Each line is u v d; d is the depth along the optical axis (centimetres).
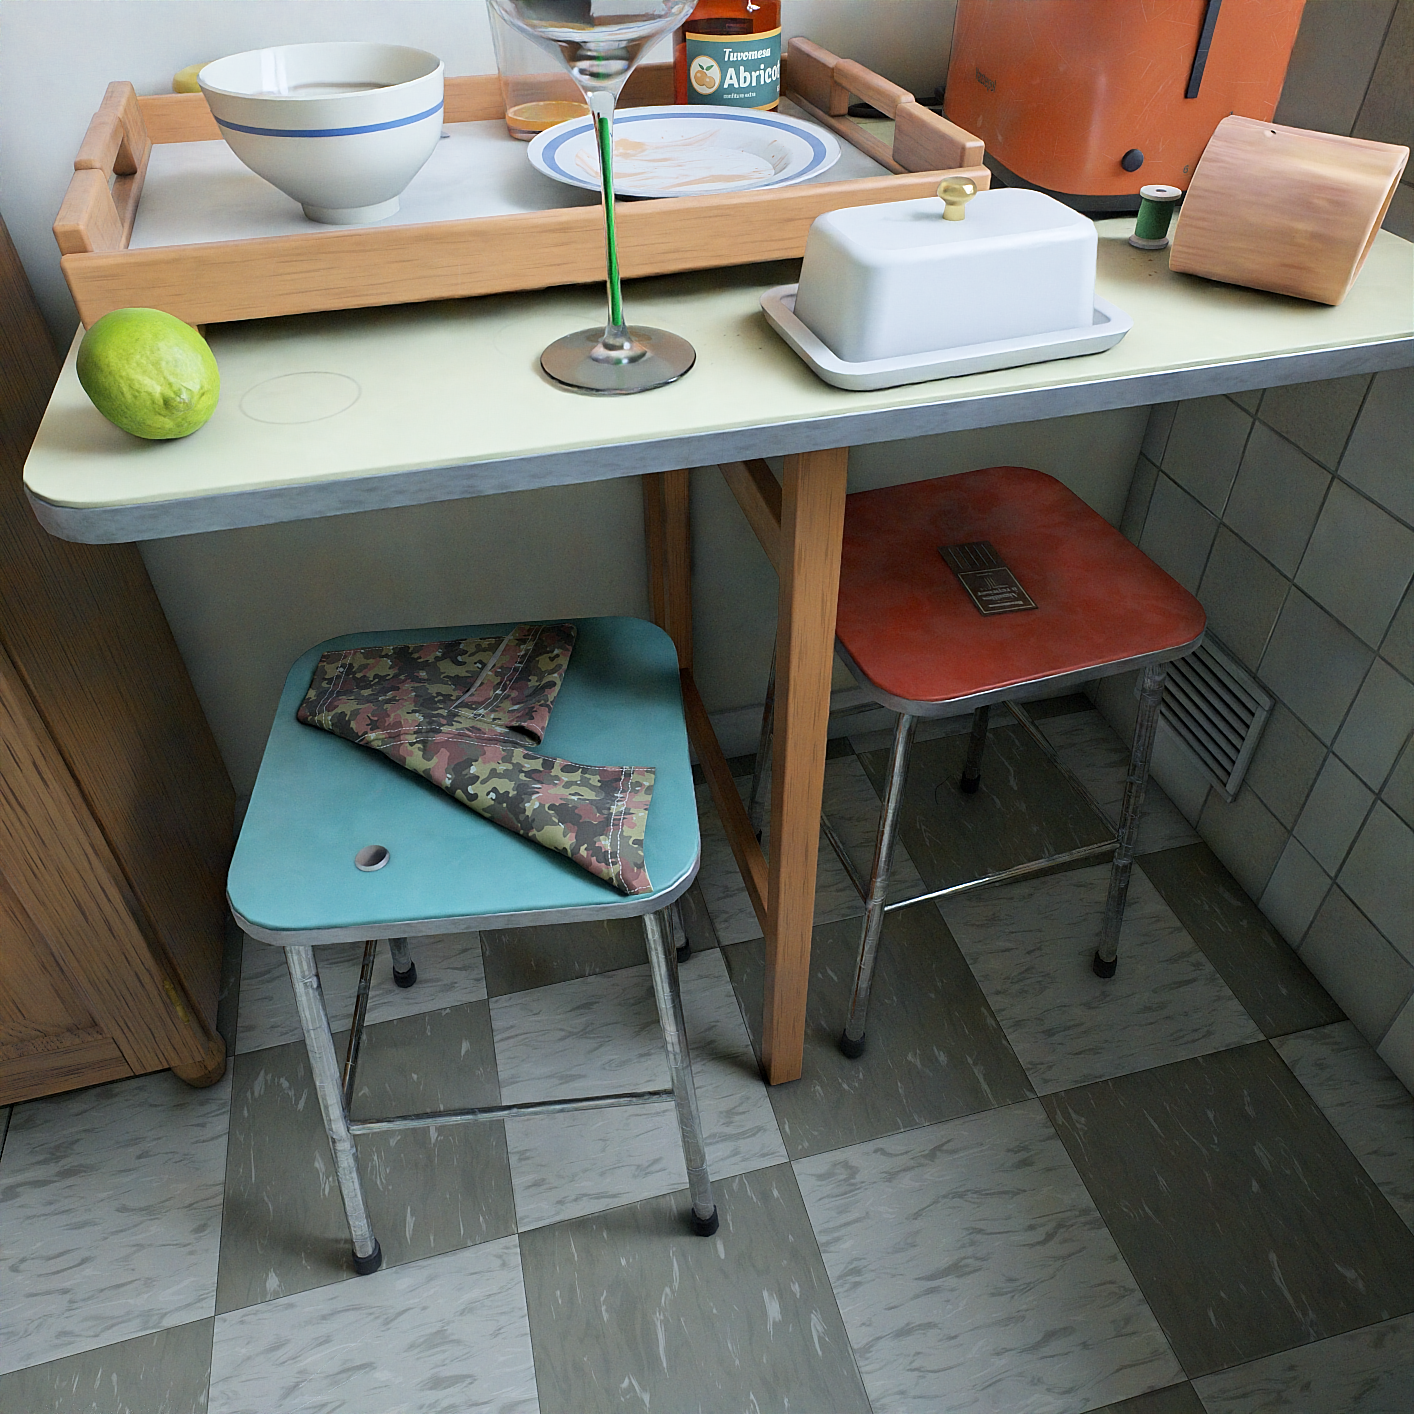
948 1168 103.8
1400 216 93.5
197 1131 107.2
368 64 70.1
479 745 78.1
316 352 61.1
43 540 83.7
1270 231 62.6
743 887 129.1
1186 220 64.5
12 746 77.1
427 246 59.4
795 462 66.9
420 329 63.4
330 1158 105.0
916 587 95.4
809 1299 95.2
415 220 68.2
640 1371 91.2
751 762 145.0
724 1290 95.8
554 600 125.1
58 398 56.9
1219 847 131.3
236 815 130.8
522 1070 111.6
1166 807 138.4
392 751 77.9
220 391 57.5
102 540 50.6
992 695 85.9
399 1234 99.6
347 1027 115.5
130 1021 96.7
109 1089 110.6
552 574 122.9
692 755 143.6
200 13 84.6
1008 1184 102.6
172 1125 107.7
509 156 78.2
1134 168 73.7
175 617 114.6
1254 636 119.1
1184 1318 94.1
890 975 119.8
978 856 132.5
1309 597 110.6
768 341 62.0
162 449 52.9
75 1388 90.9
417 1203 101.7
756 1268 97.1
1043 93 74.2
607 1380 90.7
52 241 91.3
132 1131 107.3
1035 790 140.8
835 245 56.9
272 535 111.7
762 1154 104.8
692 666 132.3
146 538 51.0
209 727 121.7
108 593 96.2
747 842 107.5
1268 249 63.3
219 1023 116.1
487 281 61.4
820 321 59.3
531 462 53.4
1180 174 74.9
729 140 77.4
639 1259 97.8
